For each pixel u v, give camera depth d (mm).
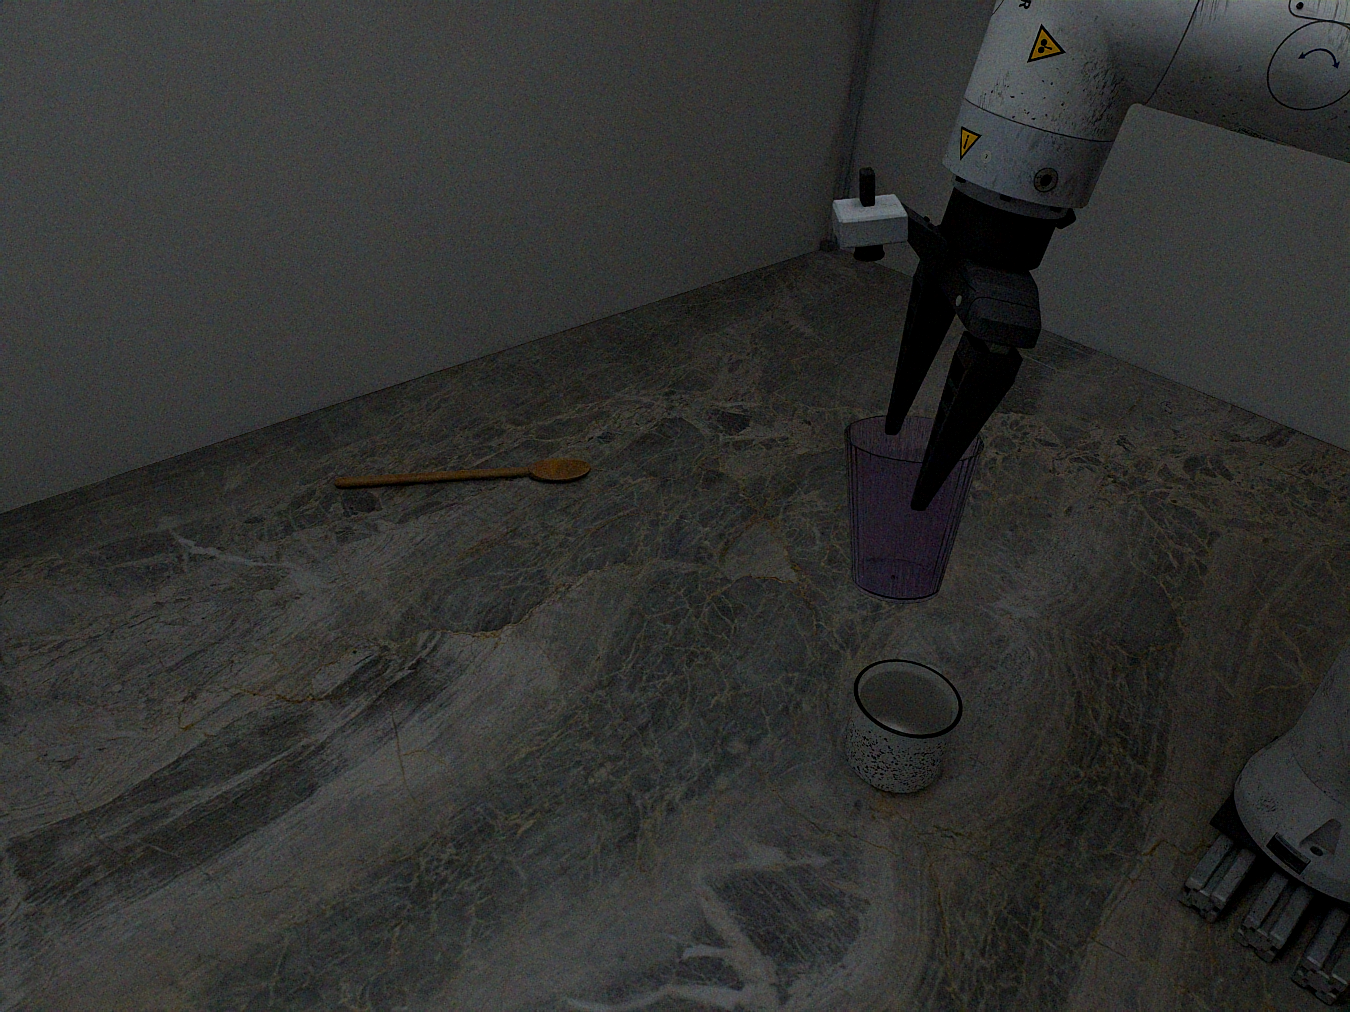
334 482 1183
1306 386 1419
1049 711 958
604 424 1347
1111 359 1608
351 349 1326
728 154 1642
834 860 807
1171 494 1288
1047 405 1466
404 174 1262
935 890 790
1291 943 768
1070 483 1295
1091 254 1582
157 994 685
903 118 1740
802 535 1167
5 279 1010
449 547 1110
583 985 710
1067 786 884
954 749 912
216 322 1183
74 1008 673
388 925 738
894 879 796
